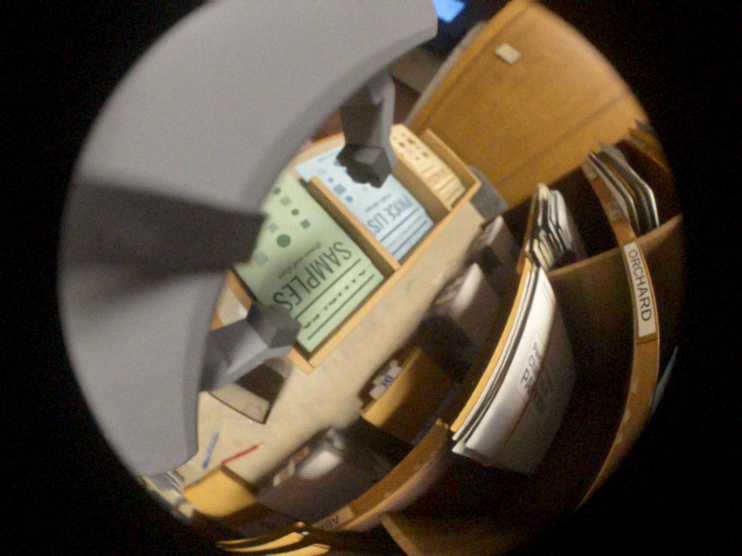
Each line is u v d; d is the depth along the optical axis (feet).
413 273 1.210
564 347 0.449
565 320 0.536
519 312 0.408
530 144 1.895
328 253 0.854
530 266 0.487
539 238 0.611
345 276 0.855
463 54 1.422
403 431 0.646
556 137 1.480
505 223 1.362
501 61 1.180
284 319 0.241
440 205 1.103
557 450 0.348
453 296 0.926
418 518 0.212
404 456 0.871
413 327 1.119
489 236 1.162
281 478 0.441
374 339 1.024
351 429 0.841
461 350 1.029
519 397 0.308
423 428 0.675
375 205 1.069
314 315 0.767
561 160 1.647
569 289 0.469
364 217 1.024
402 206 1.135
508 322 0.389
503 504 0.276
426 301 1.193
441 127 2.758
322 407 0.833
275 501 0.344
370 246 0.862
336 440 0.664
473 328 0.895
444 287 1.270
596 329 0.406
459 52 2.662
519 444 0.281
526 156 2.078
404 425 0.656
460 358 1.101
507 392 0.296
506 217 1.322
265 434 0.679
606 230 0.651
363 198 1.054
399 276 0.849
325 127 4.897
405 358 0.809
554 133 1.464
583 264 0.387
